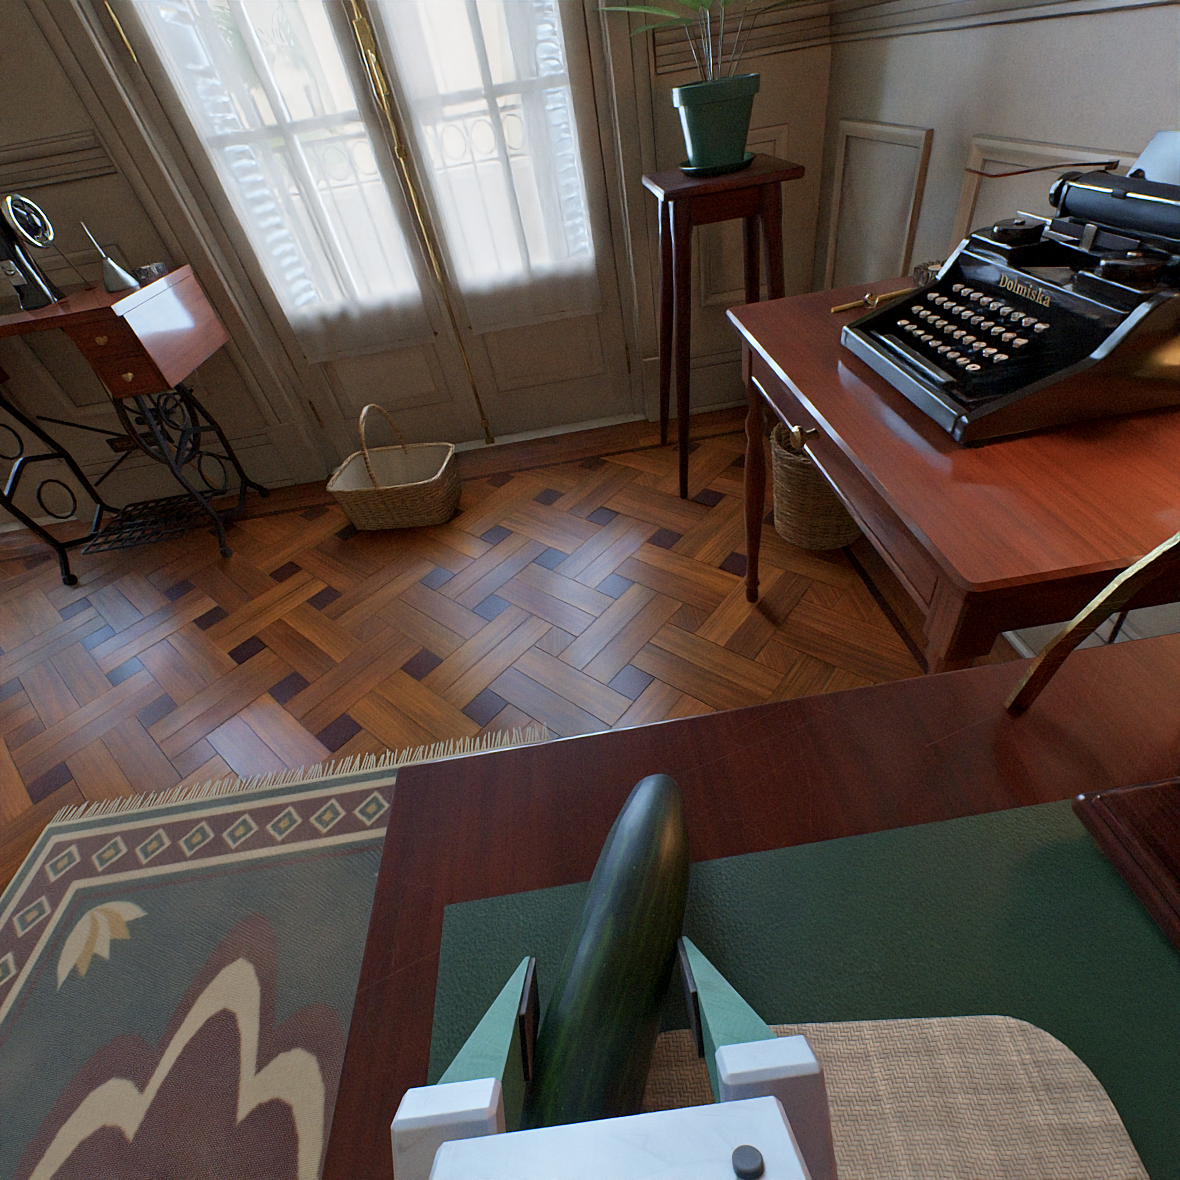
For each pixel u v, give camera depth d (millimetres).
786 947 230
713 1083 165
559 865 267
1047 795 261
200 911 1031
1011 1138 182
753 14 1505
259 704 1392
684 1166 116
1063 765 270
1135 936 218
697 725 312
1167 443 562
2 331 1384
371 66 1483
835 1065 200
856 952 226
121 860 1127
